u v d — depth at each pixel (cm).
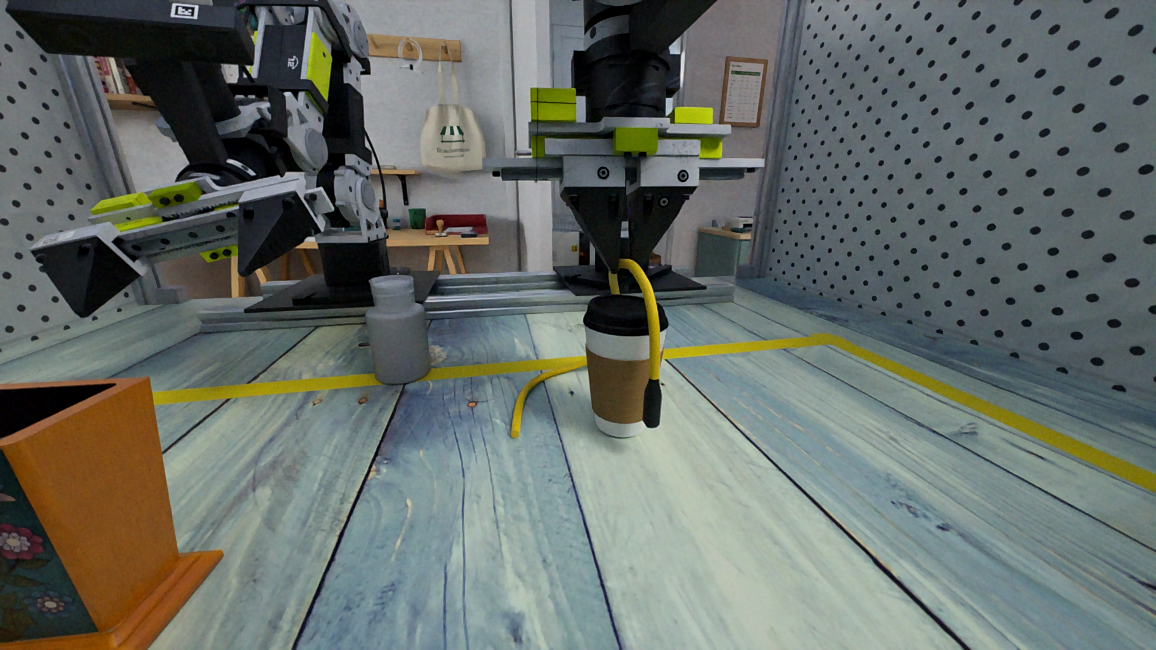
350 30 55.7
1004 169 47.6
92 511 15.6
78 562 15.3
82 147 58.8
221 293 173.5
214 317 53.8
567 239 304.0
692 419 34.5
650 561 21.3
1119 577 20.5
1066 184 42.6
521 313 62.8
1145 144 37.3
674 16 21.7
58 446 14.4
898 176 59.8
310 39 47.5
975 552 21.9
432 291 74.7
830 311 65.4
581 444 31.0
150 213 31.8
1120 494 26.2
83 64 56.7
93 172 60.0
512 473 27.8
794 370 43.9
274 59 47.0
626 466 28.6
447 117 185.2
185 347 49.3
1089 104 40.6
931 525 23.7
